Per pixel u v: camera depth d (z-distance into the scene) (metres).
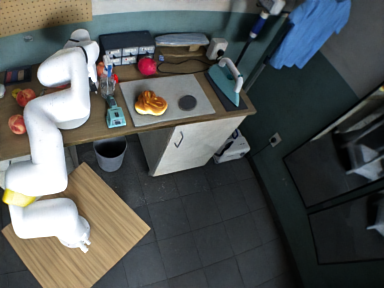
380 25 0.645
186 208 1.750
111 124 0.958
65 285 0.720
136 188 1.808
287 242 1.580
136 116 1.002
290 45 0.875
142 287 1.502
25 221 0.501
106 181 1.824
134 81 1.095
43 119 0.512
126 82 1.090
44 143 0.500
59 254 0.763
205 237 1.657
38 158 0.503
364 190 0.917
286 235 1.589
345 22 0.758
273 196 1.691
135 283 1.512
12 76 1.108
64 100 0.527
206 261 1.582
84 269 0.746
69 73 0.544
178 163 1.596
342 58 0.884
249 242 1.642
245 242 1.642
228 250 1.616
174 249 1.617
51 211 0.511
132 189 1.803
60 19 0.943
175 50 1.218
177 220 1.709
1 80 1.104
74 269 0.744
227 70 1.072
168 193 1.798
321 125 1.131
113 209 0.837
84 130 0.978
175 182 1.839
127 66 1.159
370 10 0.661
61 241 0.773
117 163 1.724
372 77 0.760
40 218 0.504
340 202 1.061
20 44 1.021
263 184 1.789
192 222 1.704
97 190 0.866
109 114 0.935
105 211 0.833
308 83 1.147
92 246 0.779
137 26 1.094
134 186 1.814
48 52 1.117
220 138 1.361
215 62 1.214
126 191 1.795
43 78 0.567
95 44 0.729
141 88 1.076
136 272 1.544
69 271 0.741
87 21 1.005
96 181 0.881
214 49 1.146
